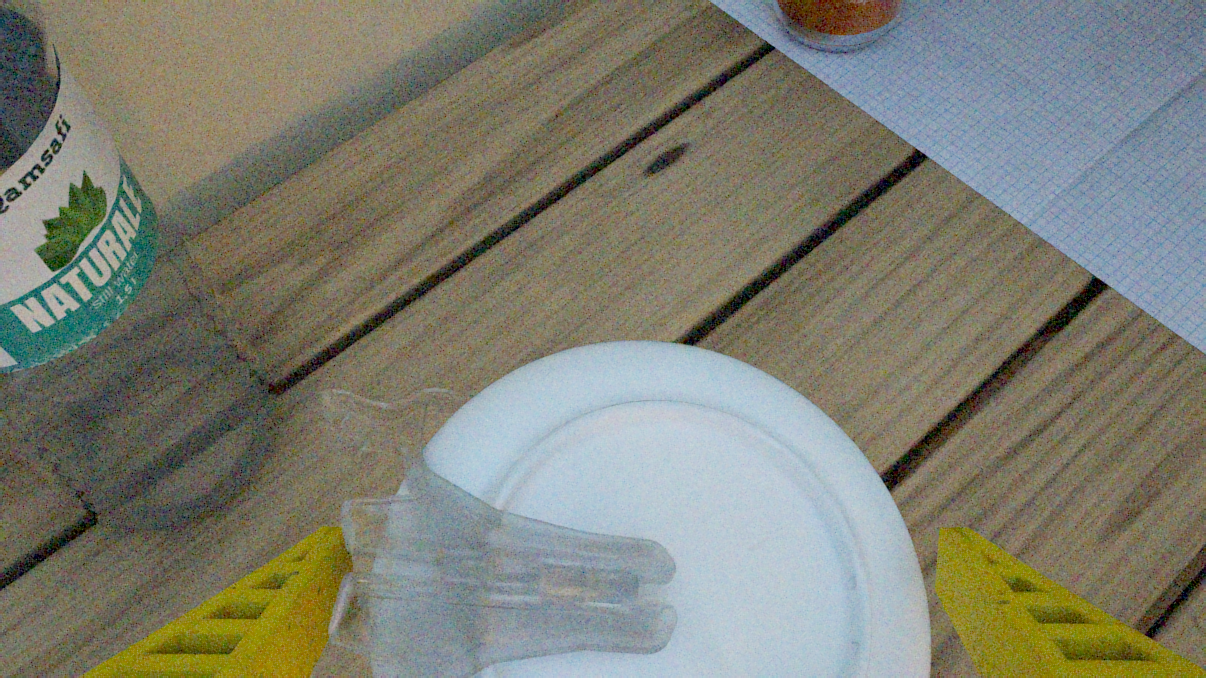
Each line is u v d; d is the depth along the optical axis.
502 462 0.142
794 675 0.139
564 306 0.456
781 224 0.475
